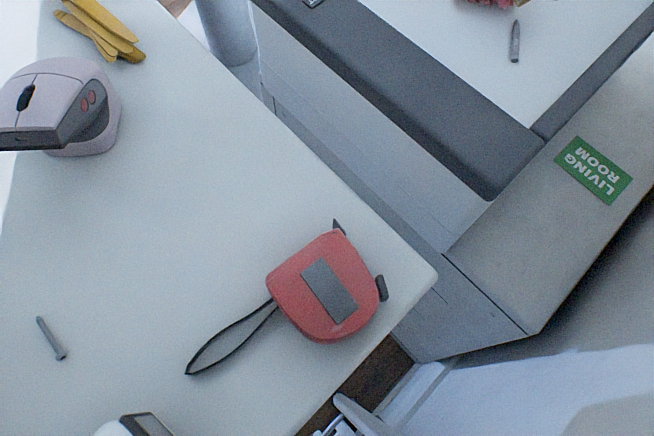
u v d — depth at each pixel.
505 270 0.485
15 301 0.357
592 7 0.444
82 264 0.370
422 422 0.692
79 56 0.473
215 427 0.316
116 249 0.376
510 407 0.448
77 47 0.479
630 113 0.579
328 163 0.620
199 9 1.197
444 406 0.658
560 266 0.487
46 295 0.359
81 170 0.411
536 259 0.491
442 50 0.418
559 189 0.530
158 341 0.343
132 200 0.397
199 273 0.367
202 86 0.455
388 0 0.449
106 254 0.374
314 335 0.313
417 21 0.435
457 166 0.353
